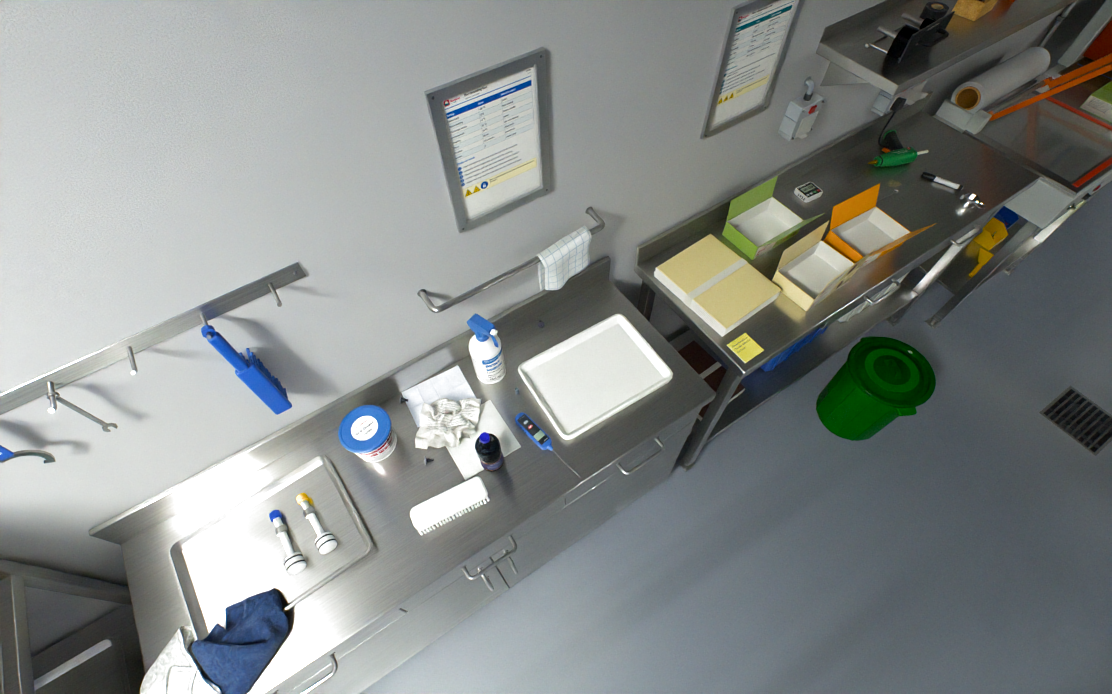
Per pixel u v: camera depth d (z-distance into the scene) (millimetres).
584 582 2046
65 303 833
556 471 1355
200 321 986
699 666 1885
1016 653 1877
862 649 1898
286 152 857
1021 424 2339
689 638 1933
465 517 1300
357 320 1221
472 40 897
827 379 2489
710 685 1854
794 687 1843
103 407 1008
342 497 1330
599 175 1333
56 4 597
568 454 1379
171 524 1312
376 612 1191
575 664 1900
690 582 2034
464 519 1297
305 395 1306
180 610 1206
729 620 1960
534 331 1592
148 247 843
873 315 2386
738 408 2159
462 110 977
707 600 1999
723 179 1685
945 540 2088
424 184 1054
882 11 1506
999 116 2023
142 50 667
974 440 2306
